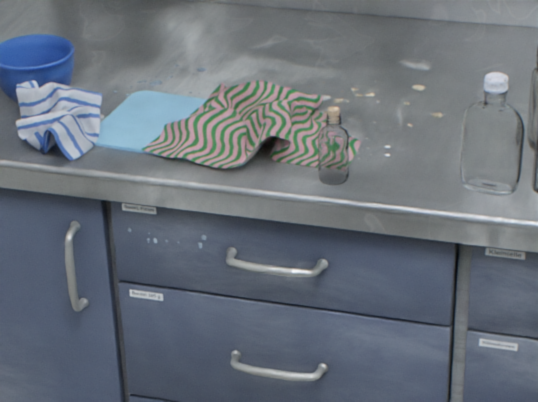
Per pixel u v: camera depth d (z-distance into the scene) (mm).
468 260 2019
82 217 2168
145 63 2374
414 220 1964
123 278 2205
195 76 2324
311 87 2268
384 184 2015
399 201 1976
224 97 2165
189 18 2508
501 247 1944
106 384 2333
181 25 2486
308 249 2070
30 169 2122
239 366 2183
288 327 2156
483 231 1940
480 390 2106
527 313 2011
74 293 2205
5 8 2592
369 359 2140
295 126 2125
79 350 2312
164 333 2238
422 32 2405
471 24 2419
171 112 2218
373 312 2093
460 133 2119
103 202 2150
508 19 2399
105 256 2194
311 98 2183
